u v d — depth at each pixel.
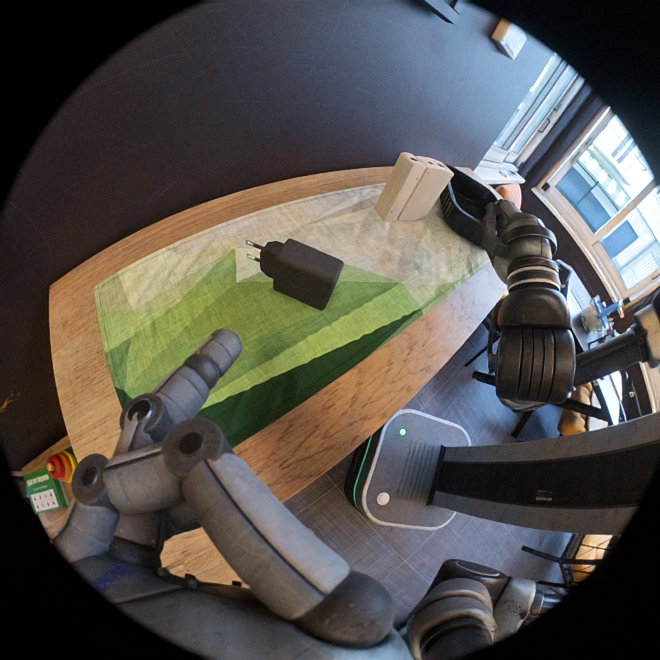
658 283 0.604
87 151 0.105
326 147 0.310
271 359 0.202
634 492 0.130
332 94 0.223
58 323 0.149
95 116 0.084
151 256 0.211
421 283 0.285
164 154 0.175
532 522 0.328
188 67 0.106
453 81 0.262
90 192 0.140
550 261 0.163
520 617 0.074
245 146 0.234
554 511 0.292
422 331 0.255
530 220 0.179
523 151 1.003
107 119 0.096
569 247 1.167
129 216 0.202
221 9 0.064
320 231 0.281
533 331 0.167
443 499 0.683
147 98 0.109
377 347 0.232
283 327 0.217
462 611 0.082
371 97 0.252
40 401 0.235
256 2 0.070
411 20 0.129
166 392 0.073
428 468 0.800
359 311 0.244
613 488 0.183
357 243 0.287
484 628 0.058
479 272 0.337
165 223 0.235
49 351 0.212
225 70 0.131
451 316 0.277
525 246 0.182
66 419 0.121
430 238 0.335
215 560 0.348
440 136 0.415
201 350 0.097
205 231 0.242
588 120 0.540
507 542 0.896
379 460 0.780
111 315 0.174
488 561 0.826
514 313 0.180
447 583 0.145
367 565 0.768
